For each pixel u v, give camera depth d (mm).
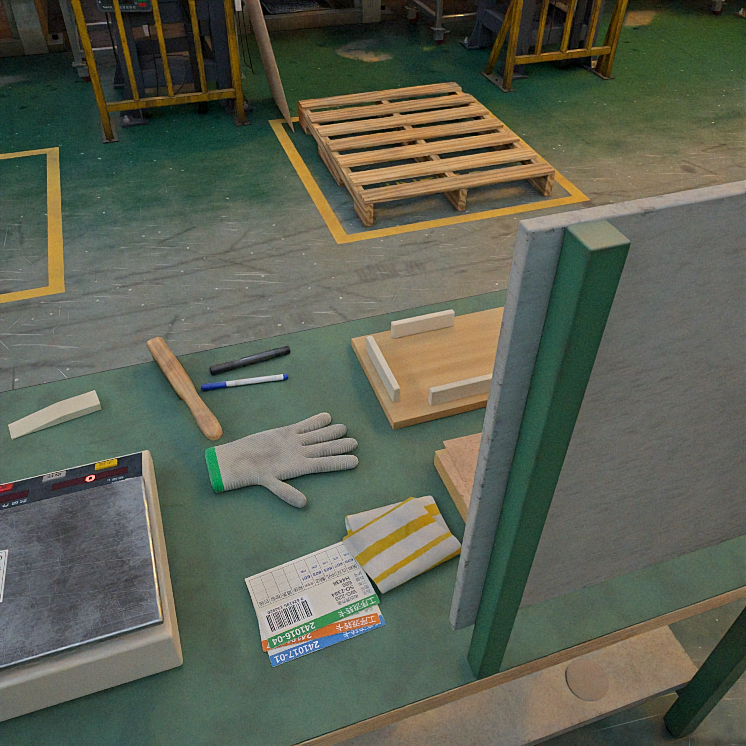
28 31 4666
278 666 843
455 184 3225
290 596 904
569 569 786
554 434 542
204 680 830
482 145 3542
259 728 791
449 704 1448
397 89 4050
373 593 908
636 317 530
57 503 882
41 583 800
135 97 3713
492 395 547
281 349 1245
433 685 829
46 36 4883
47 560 822
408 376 1193
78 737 781
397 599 909
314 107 3867
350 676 835
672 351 574
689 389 621
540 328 502
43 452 1083
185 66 3896
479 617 773
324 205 3327
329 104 3884
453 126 3688
